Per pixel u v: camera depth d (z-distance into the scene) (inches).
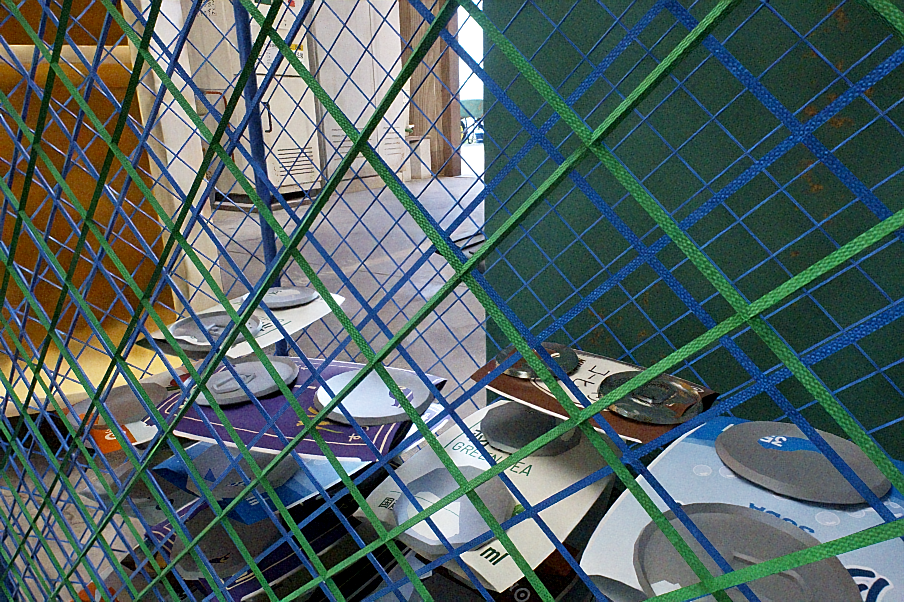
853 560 6.35
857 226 11.19
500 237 2.81
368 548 4.10
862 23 10.37
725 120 11.94
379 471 12.68
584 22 12.95
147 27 3.98
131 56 19.01
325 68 100.43
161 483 13.63
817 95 10.28
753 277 12.43
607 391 10.28
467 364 31.64
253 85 17.62
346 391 3.77
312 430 4.12
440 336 35.81
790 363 2.20
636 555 6.41
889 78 10.37
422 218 3.07
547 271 15.06
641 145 12.97
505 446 11.01
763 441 8.69
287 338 5.06
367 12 106.97
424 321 38.61
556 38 13.38
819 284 11.02
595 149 2.42
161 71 4.04
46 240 7.17
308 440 9.19
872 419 11.90
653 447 3.56
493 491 9.84
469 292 44.80
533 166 14.51
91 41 30.60
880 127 10.61
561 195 14.31
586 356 11.86
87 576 17.37
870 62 10.45
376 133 113.60
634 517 7.25
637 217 13.44
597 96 13.22
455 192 106.77
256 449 9.13
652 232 13.34
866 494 3.03
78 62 20.06
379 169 3.14
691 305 3.22
